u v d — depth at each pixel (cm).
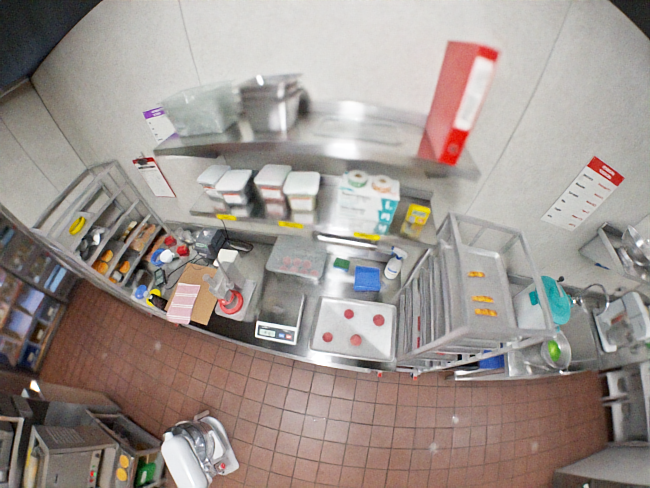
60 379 125.4
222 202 84.7
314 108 63.2
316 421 152.3
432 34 37.1
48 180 65.6
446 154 45.0
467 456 128.4
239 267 130.1
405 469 127.6
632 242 48.8
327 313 115.6
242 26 40.0
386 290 124.2
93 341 164.0
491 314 72.4
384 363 101.1
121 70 44.8
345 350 104.6
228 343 185.8
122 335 175.4
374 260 135.6
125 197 120.3
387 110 59.8
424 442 140.2
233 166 91.5
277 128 53.7
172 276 124.2
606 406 120.9
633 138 29.3
